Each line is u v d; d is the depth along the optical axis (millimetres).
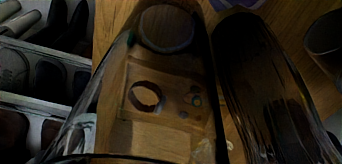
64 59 708
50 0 1133
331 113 361
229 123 362
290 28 258
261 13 247
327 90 325
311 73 304
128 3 249
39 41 969
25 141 621
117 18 264
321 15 244
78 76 711
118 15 261
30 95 815
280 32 263
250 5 196
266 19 252
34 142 623
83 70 706
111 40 287
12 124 535
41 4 1152
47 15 1196
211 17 255
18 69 704
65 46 1004
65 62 695
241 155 479
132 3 249
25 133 587
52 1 1071
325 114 364
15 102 541
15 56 682
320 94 332
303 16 247
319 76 307
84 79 706
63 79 747
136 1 247
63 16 1142
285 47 277
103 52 302
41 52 696
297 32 261
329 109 354
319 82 315
